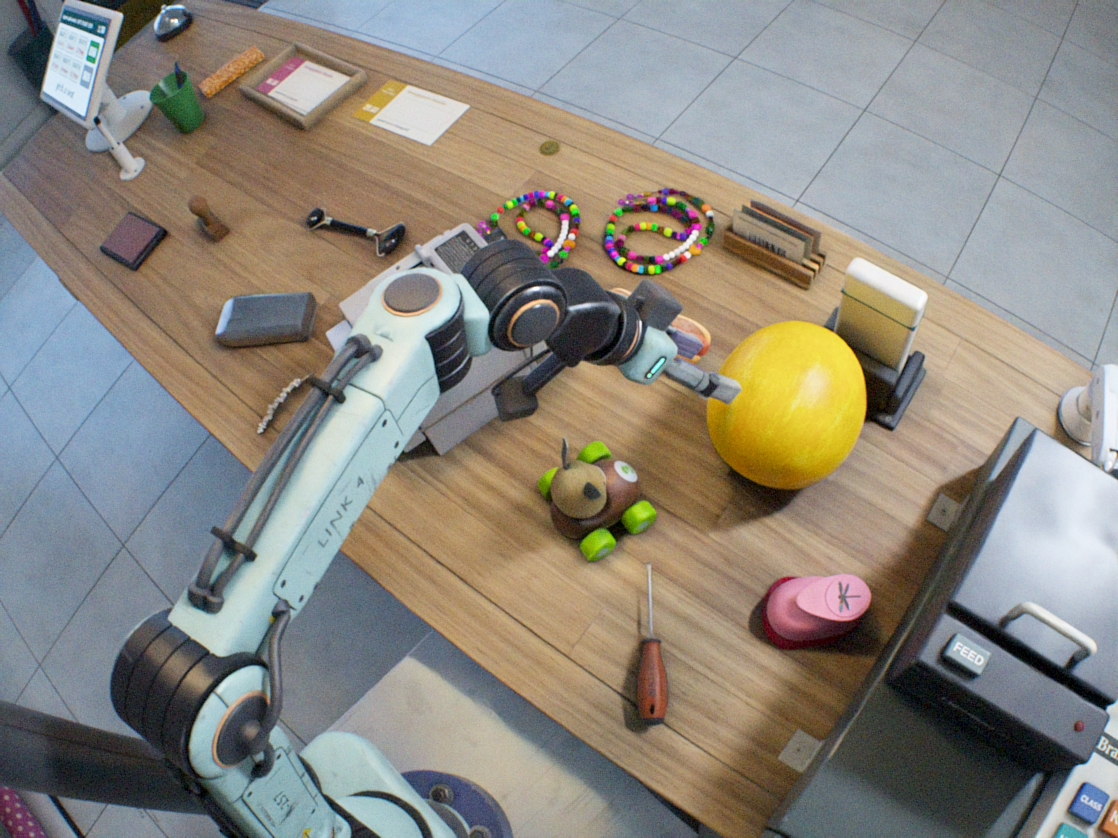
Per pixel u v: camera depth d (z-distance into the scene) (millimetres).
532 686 708
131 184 1121
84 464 2017
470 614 746
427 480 814
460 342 418
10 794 1428
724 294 864
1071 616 471
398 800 653
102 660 1742
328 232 989
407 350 390
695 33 2433
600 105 2321
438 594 759
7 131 2781
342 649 1691
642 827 782
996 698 458
